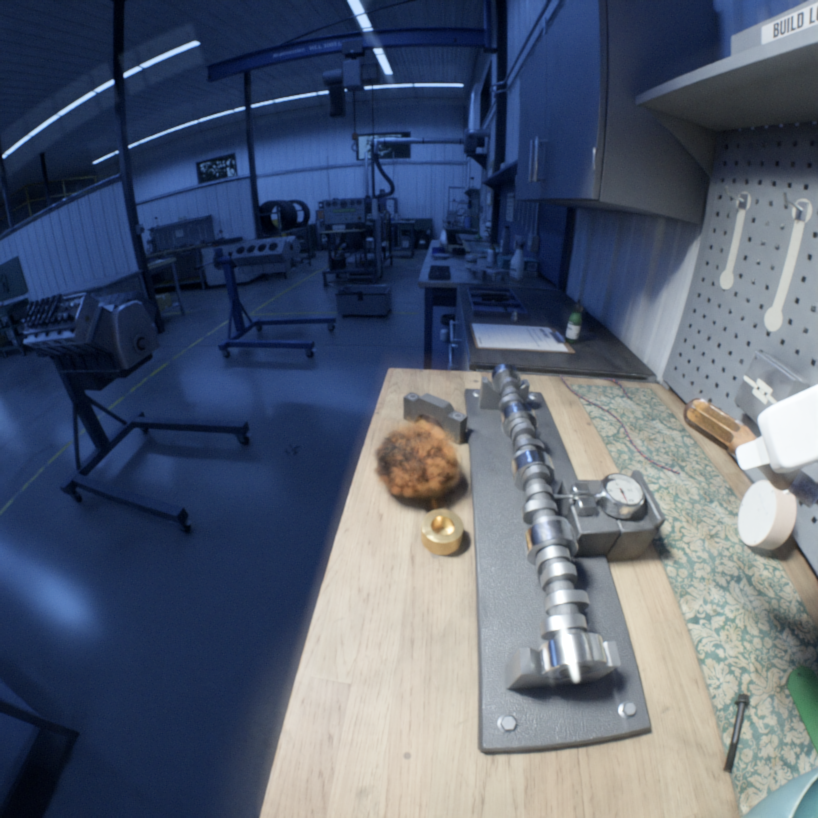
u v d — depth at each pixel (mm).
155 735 652
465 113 7554
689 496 454
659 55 399
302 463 1855
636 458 541
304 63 4763
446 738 226
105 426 2118
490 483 487
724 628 266
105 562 1190
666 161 533
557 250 1577
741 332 480
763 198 365
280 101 6840
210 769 609
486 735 216
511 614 318
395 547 415
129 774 510
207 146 8302
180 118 6321
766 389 383
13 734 371
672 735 188
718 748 159
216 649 969
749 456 178
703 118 392
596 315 1270
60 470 1670
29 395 2574
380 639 313
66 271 3425
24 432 2002
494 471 508
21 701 467
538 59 795
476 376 800
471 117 6588
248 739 720
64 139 4581
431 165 8496
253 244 2707
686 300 649
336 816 162
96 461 1612
